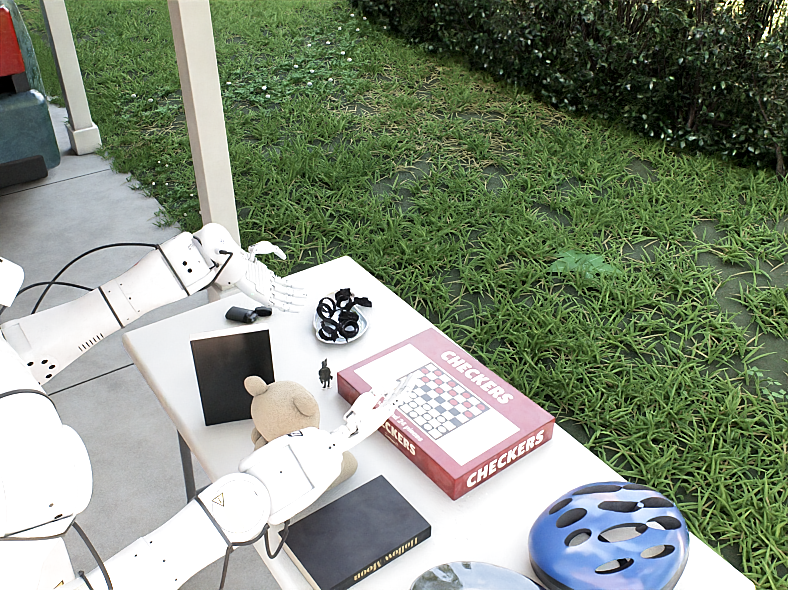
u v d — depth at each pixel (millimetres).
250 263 1518
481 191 3949
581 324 2994
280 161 4171
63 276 3310
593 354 2784
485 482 1384
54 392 2697
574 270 3261
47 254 3460
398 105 4894
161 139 4461
